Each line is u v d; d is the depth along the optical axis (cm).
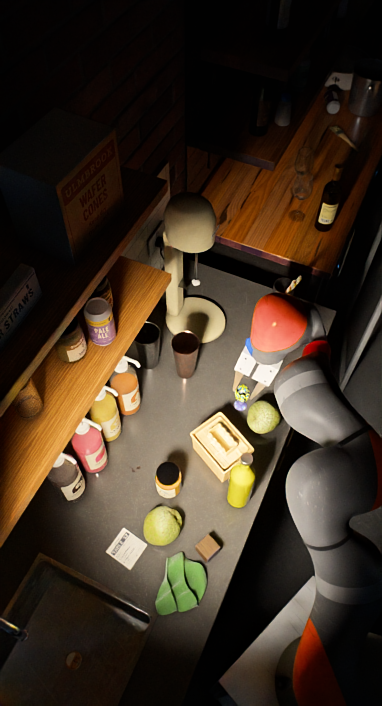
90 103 128.5
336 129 261.0
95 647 155.8
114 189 110.1
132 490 162.0
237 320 198.7
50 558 150.5
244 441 161.6
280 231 222.4
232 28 179.8
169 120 173.3
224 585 147.6
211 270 212.3
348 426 107.0
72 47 114.7
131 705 131.9
